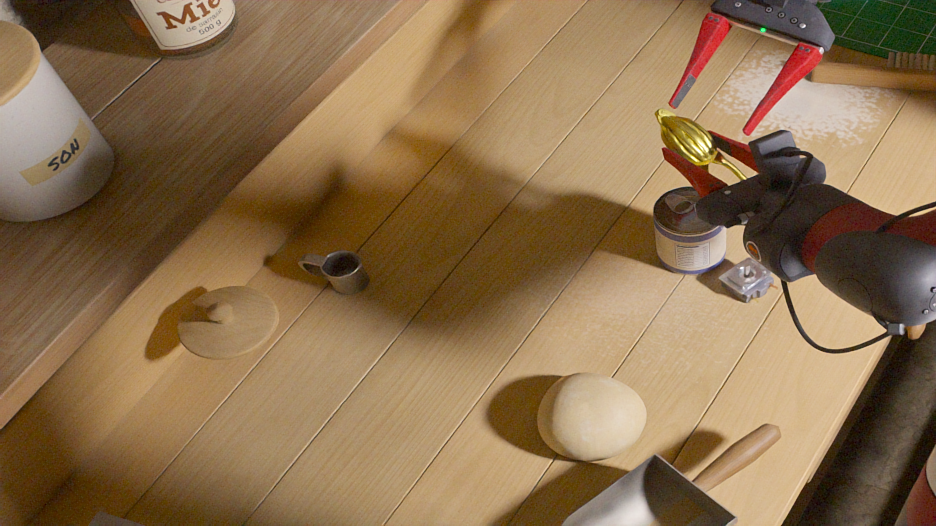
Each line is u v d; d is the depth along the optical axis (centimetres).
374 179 142.9
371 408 124.7
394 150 145.6
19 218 83.7
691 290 132.6
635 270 134.4
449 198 141.0
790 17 116.4
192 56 94.0
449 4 145.6
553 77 152.2
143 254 82.8
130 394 123.7
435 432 122.9
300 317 131.6
